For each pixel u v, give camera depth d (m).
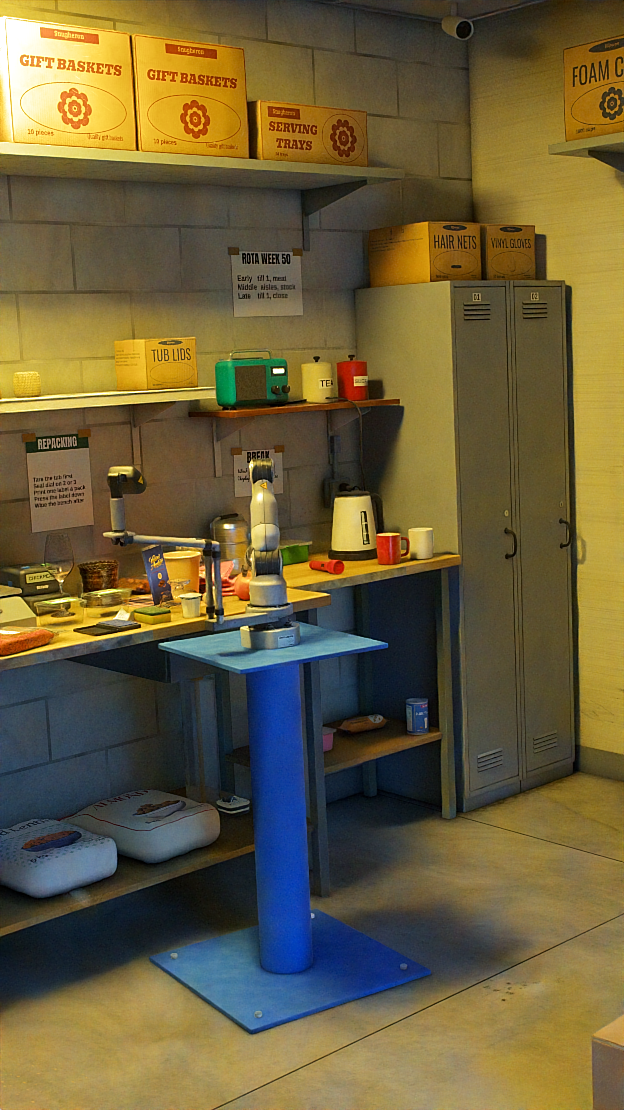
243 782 4.898
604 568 5.199
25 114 3.785
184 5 4.507
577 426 5.209
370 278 5.033
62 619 3.952
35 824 4.004
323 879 4.267
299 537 4.986
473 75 5.363
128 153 3.984
